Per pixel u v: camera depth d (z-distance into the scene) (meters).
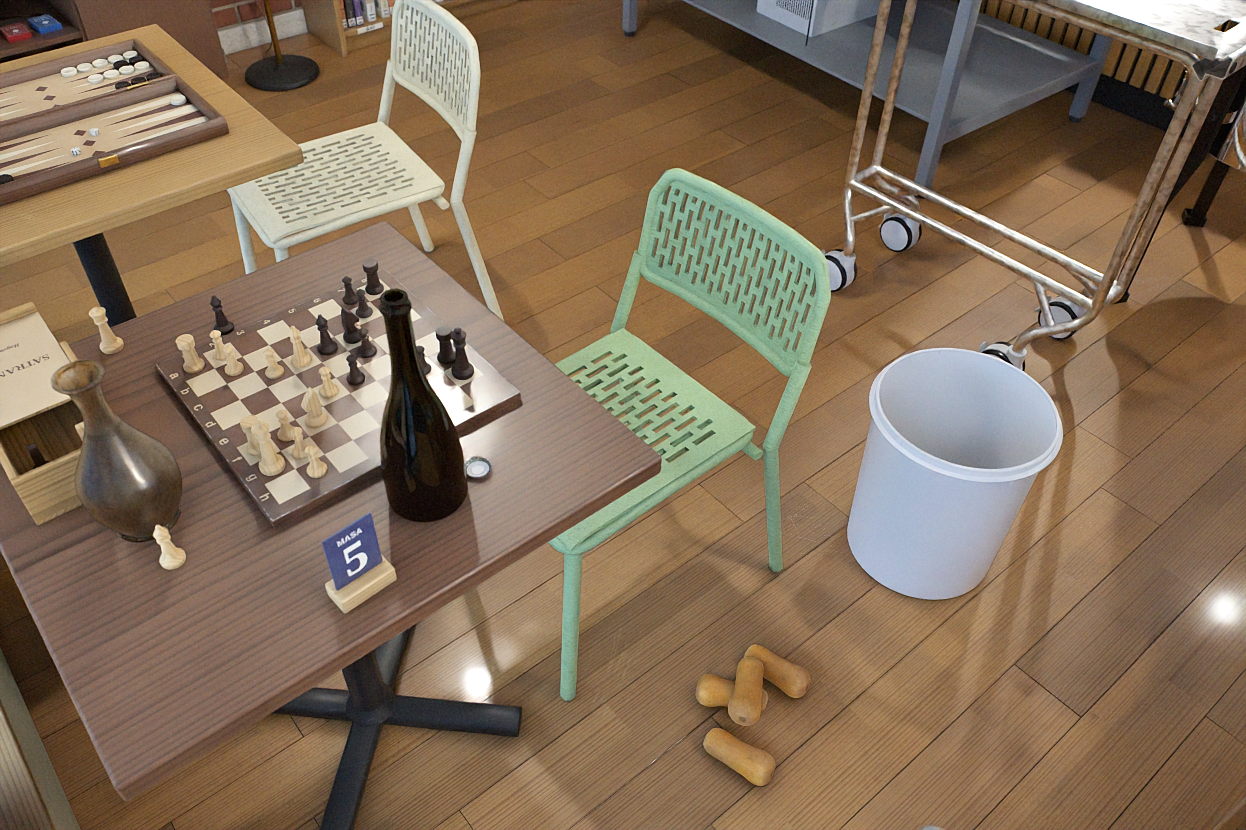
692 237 1.794
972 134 3.425
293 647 1.062
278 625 1.081
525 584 2.039
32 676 1.872
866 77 2.474
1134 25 1.847
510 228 2.973
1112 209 3.093
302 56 3.743
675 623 1.976
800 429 2.375
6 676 1.736
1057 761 1.777
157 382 1.359
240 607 1.097
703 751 1.781
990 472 1.729
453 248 2.894
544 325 2.645
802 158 3.293
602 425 1.311
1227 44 1.820
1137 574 2.078
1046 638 1.962
